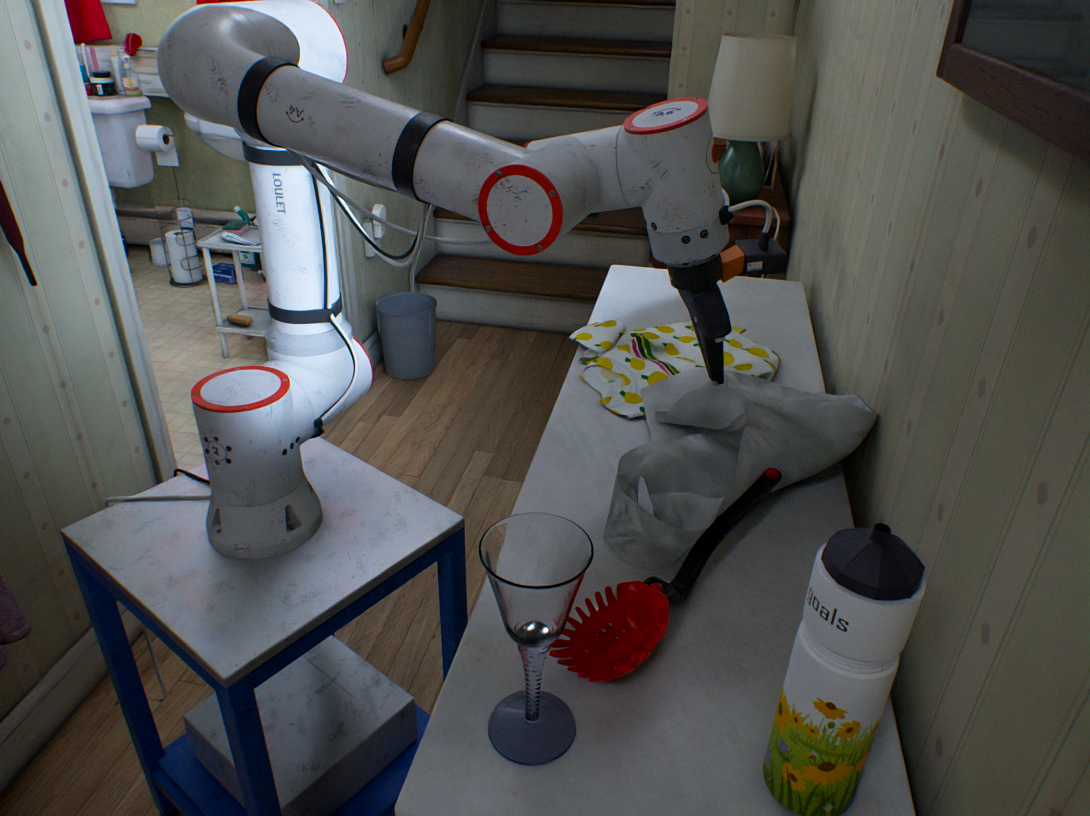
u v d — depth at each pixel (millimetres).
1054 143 437
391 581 1034
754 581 745
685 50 2571
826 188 1408
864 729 499
